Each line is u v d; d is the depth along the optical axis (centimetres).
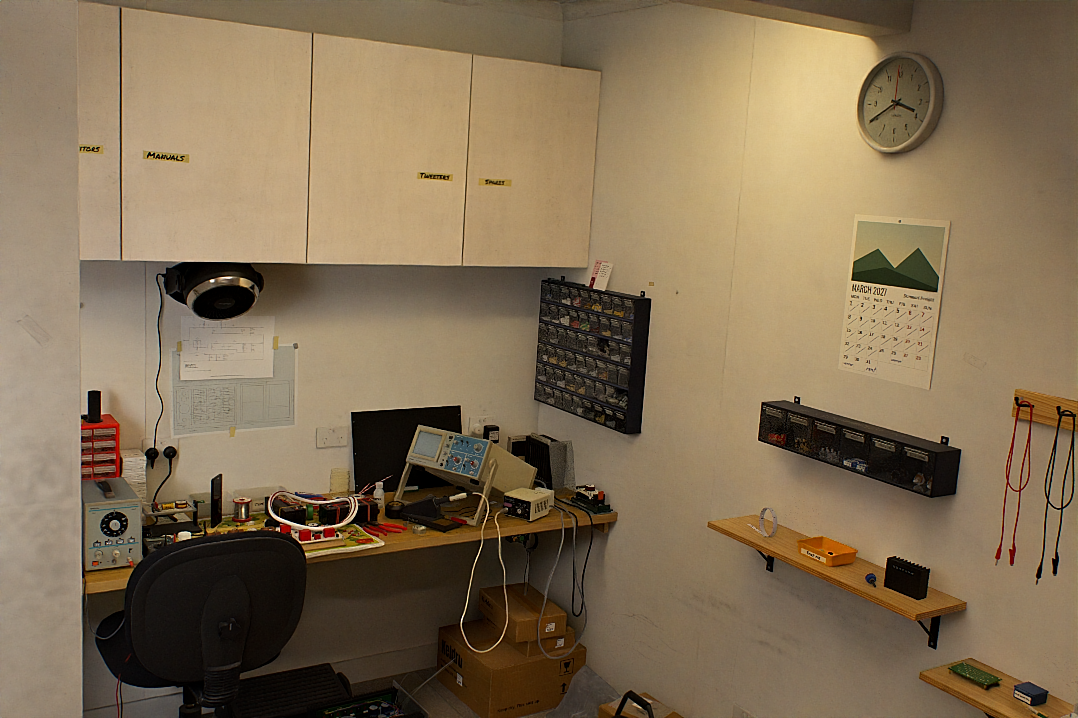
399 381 390.9
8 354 172.7
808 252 300.5
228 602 283.0
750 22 316.9
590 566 398.0
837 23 262.3
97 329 332.9
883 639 282.5
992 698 238.4
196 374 350.9
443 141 353.5
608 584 388.5
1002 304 249.5
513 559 431.4
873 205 280.5
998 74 248.4
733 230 326.2
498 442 412.1
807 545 284.6
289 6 346.9
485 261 369.6
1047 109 238.4
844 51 287.0
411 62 342.9
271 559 288.1
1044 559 242.7
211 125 313.4
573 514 373.7
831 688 298.7
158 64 302.8
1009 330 248.2
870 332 282.2
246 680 374.9
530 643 383.5
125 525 298.6
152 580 273.3
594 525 391.2
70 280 175.7
